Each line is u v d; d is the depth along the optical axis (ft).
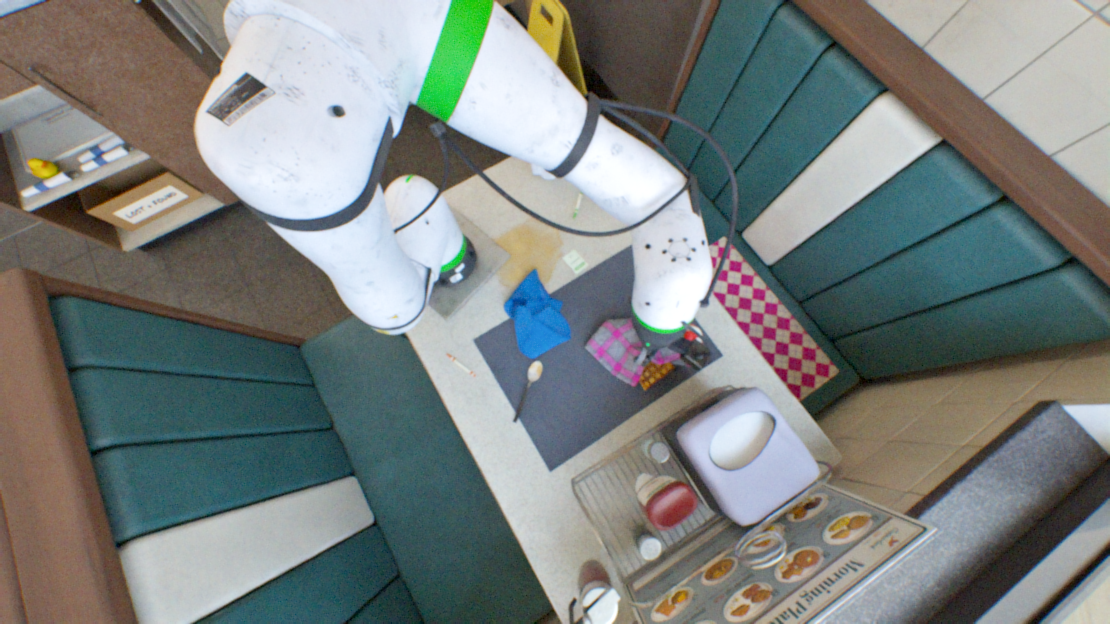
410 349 3.711
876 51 2.239
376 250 1.228
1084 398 1.953
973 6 2.018
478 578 3.169
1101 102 1.829
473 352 2.735
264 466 2.529
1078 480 1.871
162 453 1.996
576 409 2.621
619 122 5.619
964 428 2.295
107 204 4.911
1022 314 2.301
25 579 1.481
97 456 1.773
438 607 3.111
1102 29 1.722
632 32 4.387
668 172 1.567
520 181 3.135
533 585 3.155
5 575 1.484
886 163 2.509
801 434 2.579
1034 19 1.870
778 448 1.921
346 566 2.670
